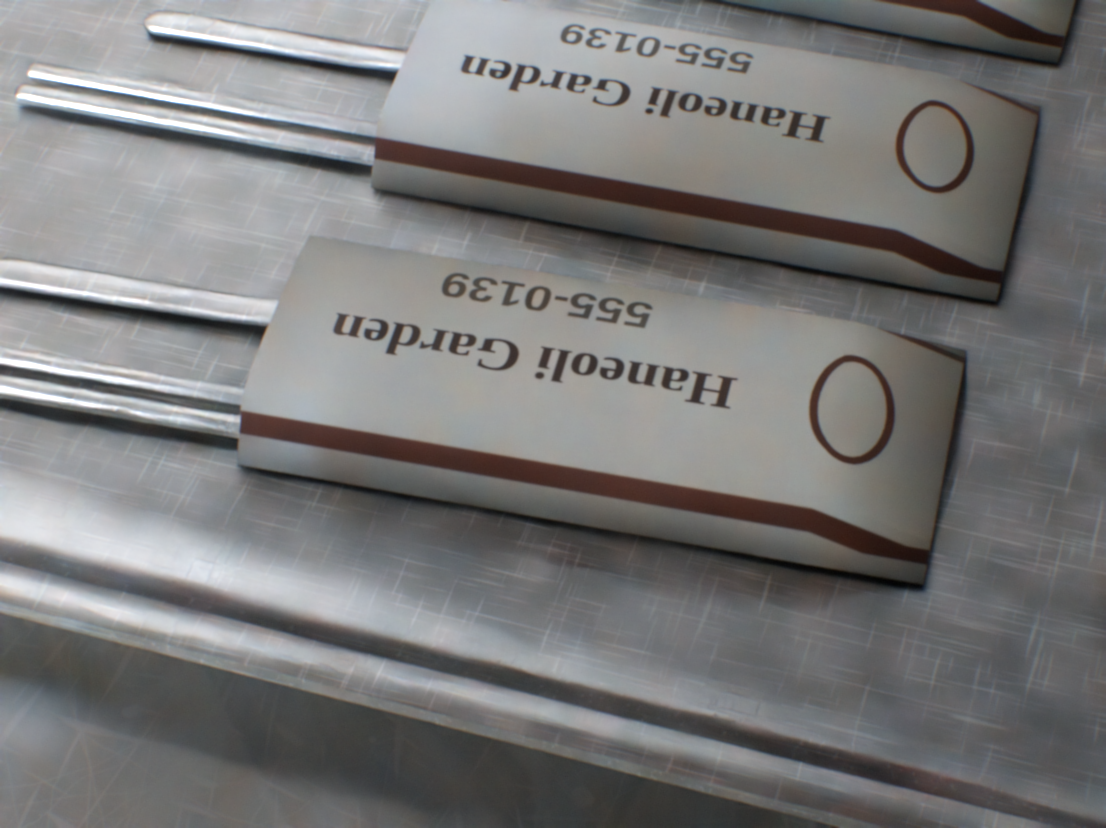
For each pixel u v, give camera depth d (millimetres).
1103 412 560
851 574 534
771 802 479
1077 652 520
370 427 546
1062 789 499
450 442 543
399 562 539
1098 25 641
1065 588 530
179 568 539
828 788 479
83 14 653
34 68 634
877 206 582
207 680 524
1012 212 592
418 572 537
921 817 474
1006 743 506
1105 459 552
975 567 534
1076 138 615
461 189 603
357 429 547
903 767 502
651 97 605
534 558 538
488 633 526
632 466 536
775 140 595
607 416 542
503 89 608
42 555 540
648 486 537
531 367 552
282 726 517
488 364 552
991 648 521
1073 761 503
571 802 504
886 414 547
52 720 519
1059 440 556
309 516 547
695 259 593
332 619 529
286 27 648
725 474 533
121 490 553
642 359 552
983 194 591
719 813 501
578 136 598
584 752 486
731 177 589
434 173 604
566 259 594
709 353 553
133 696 522
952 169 592
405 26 647
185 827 502
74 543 544
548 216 600
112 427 564
